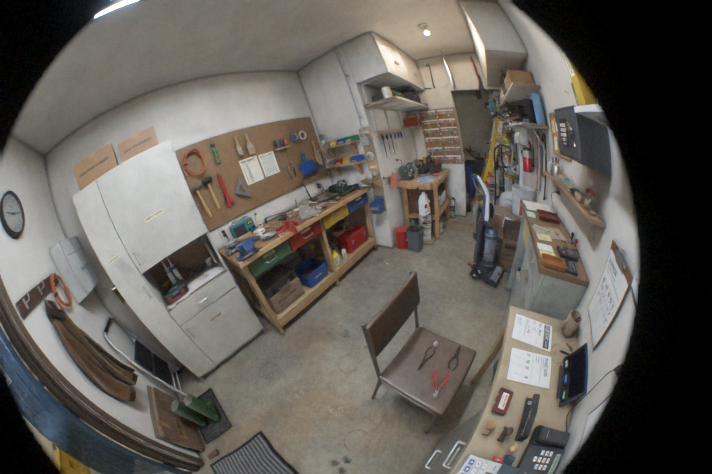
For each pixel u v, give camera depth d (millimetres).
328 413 1118
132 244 1033
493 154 1857
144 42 357
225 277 1585
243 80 1541
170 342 1317
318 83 1863
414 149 2729
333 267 2186
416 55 1522
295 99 2027
